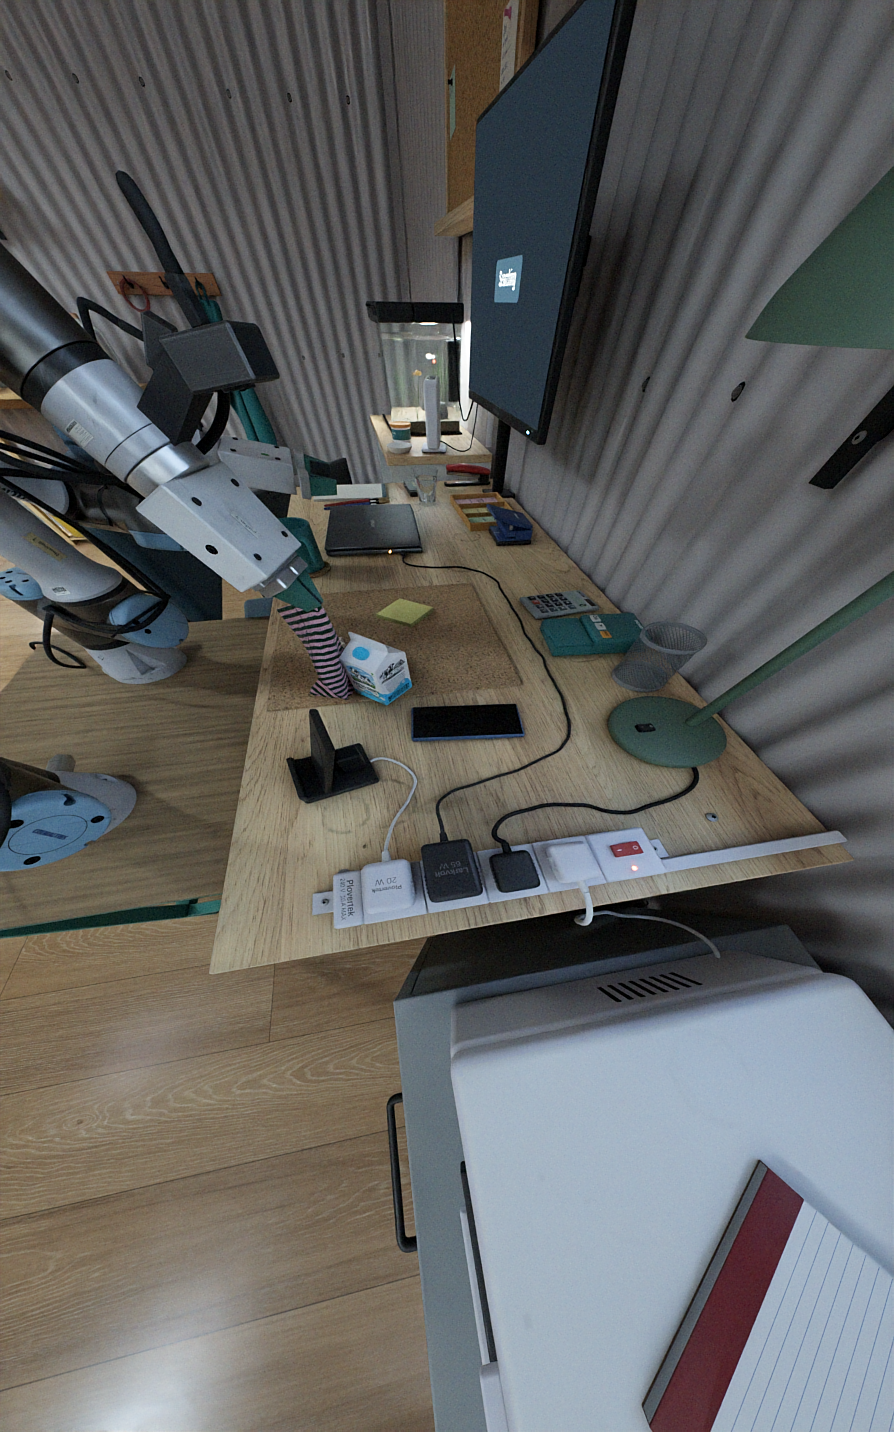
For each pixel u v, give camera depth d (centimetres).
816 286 10.1
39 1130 68.8
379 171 143.7
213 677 60.2
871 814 35.6
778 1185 20.8
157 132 130.3
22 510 33.2
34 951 87.6
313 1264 59.5
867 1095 23.8
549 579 69.6
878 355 28.7
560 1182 21.3
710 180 37.1
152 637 45.8
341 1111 70.8
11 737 51.7
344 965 86.3
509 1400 17.2
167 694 57.6
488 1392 17.9
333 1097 72.0
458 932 85.3
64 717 54.2
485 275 56.3
